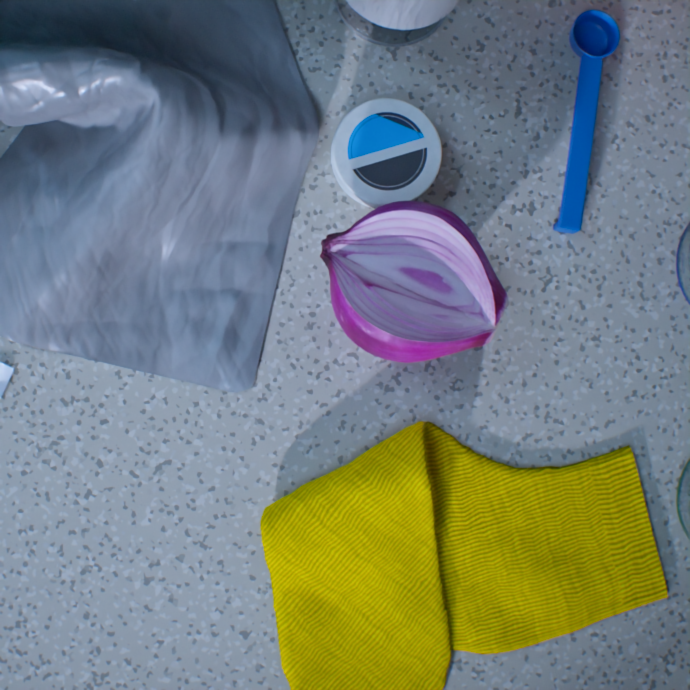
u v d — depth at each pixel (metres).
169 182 0.573
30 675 0.584
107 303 0.598
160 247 0.595
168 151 0.568
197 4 0.616
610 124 0.614
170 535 0.592
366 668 0.582
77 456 0.596
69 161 0.596
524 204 0.610
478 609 0.585
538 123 0.614
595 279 0.606
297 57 0.617
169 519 0.593
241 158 0.584
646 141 0.614
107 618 0.588
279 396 0.599
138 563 0.590
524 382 0.601
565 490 0.592
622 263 0.607
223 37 0.614
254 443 0.597
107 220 0.575
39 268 0.583
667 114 0.615
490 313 0.558
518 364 0.602
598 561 0.588
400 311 0.552
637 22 0.620
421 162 0.593
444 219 0.549
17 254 0.588
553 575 0.584
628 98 0.616
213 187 0.586
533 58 0.618
